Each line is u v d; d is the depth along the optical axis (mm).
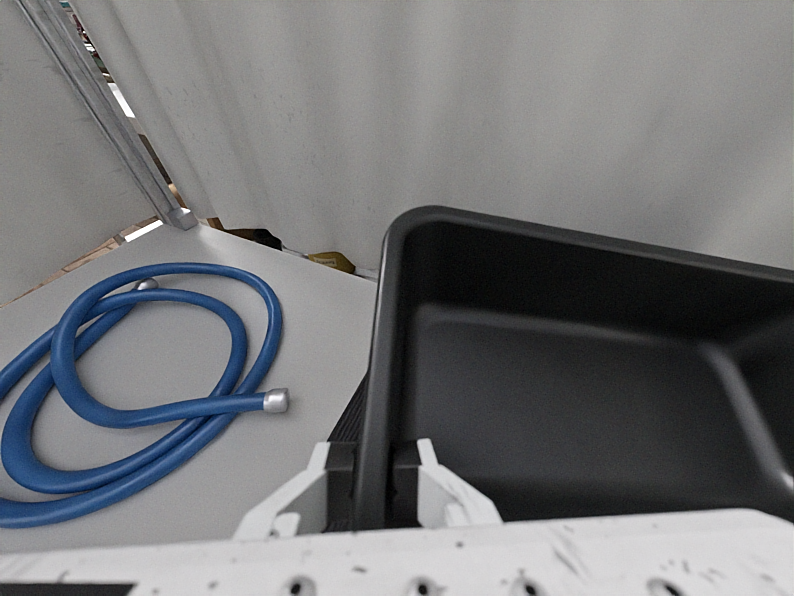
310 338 342
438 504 84
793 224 207
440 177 298
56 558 53
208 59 317
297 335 345
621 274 170
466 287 183
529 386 183
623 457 174
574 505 150
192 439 247
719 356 218
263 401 261
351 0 228
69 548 209
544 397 182
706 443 188
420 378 173
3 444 242
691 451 183
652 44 180
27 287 386
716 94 181
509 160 244
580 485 161
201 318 360
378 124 291
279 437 264
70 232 423
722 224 213
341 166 330
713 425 195
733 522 63
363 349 332
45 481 224
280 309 361
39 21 312
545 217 276
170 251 453
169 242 470
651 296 185
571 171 242
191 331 346
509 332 199
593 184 244
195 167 423
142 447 256
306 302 382
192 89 356
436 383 174
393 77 254
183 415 251
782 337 194
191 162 420
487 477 155
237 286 401
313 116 320
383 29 237
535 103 212
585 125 219
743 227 214
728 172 196
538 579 50
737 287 176
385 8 227
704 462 182
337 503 91
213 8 266
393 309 114
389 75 257
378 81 265
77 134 408
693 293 182
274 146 341
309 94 304
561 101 210
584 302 192
